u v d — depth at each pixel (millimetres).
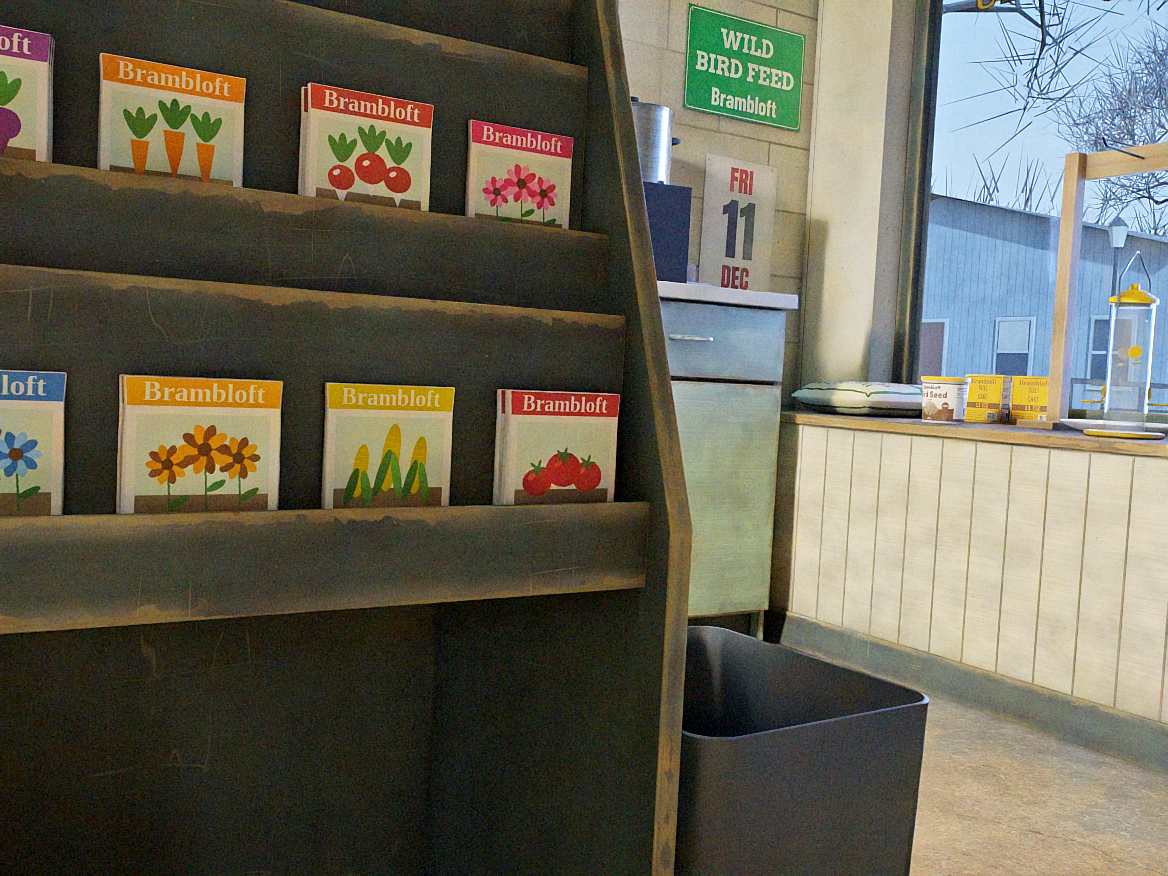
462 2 780
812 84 3537
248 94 682
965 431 2424
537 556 695
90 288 584
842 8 3439
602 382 757
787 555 2920
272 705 947
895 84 3301
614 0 807
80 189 602
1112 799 1903
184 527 581
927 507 2531
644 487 744
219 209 641
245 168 685
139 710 889
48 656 851
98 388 590
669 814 735
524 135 778
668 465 729
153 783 899
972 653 2423
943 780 1956
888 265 3342
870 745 893
